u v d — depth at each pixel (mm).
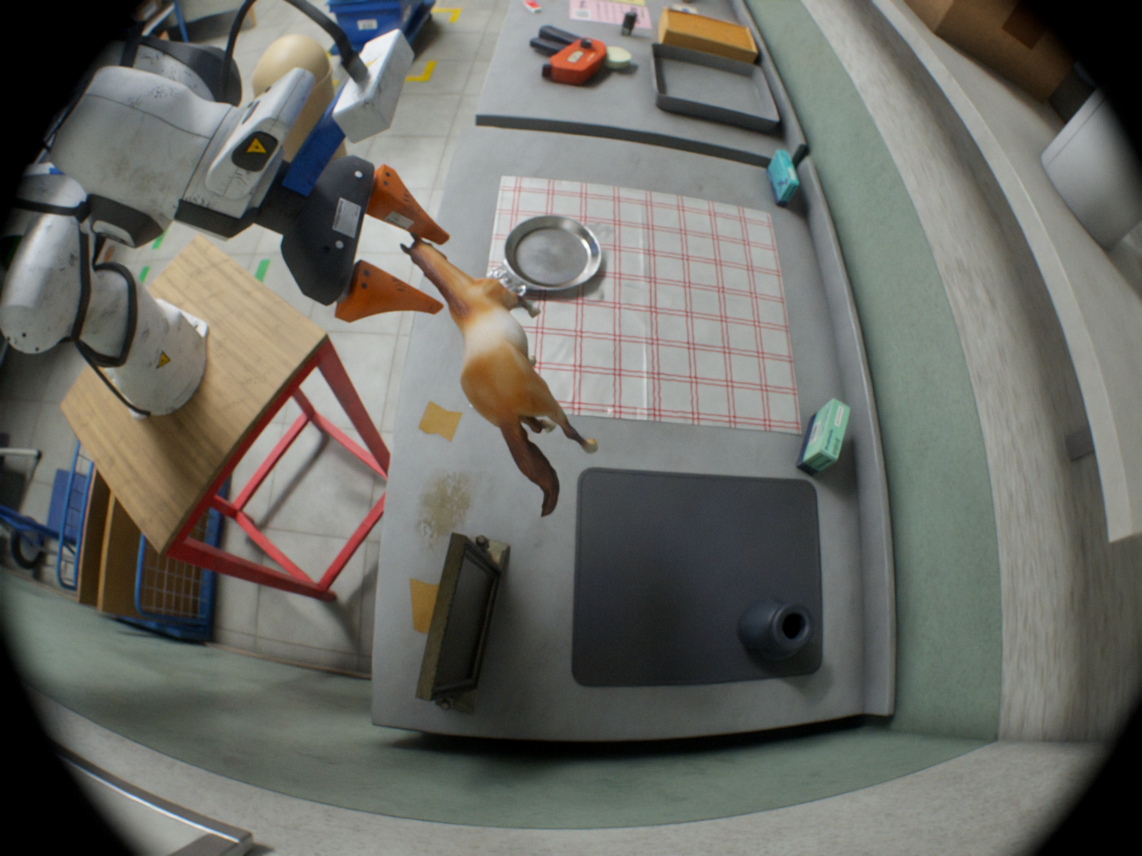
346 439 1460
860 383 778
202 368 677
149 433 635
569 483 715
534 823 364
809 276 900
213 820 209
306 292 335
